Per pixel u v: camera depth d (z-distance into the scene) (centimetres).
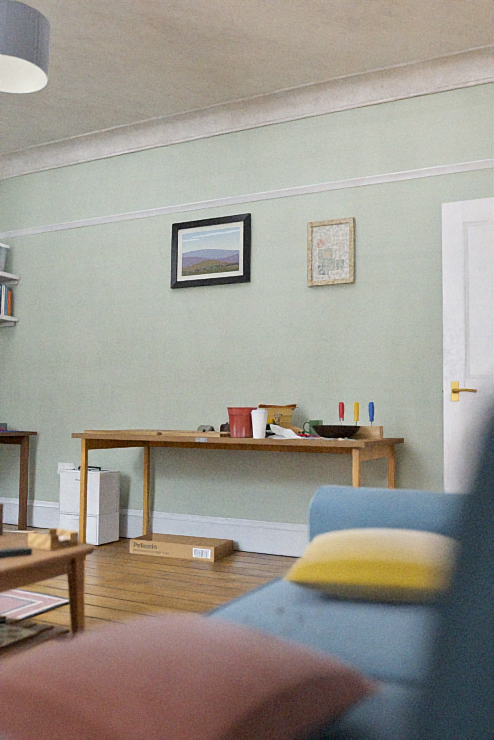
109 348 490.5
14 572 191.6
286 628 126.4
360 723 88.4
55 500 503.9
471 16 343.3
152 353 473.3
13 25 253.4
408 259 396.5
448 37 363.2
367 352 404.0
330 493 197.3
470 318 362.5
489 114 380.9
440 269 387.8
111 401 486.5
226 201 452.9
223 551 410.6
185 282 461.0
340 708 78.9
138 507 470.1
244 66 397.9
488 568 30.4
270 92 428.0
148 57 388.7
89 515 442.4
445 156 390.7
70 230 514.8
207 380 452.0
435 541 155.4
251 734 67.5
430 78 394.0
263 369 434.0
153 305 475.6
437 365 385.0
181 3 336.5
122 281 489.2
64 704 69.4
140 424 473.9
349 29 357.6
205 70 403.1
